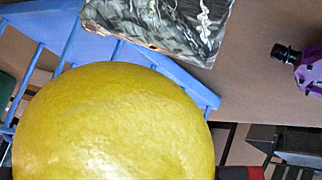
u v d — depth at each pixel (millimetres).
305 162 2048
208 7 349
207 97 635
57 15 531
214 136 4120
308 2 373
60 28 567
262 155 3672
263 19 422
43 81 843
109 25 354
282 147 2025
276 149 2042
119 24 350
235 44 488
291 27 418
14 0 588
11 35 728
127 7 347
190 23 346
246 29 450
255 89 586
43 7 536
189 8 349
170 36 346
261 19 423
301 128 2772
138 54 558
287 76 517
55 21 551
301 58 425
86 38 568
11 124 7399
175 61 591
